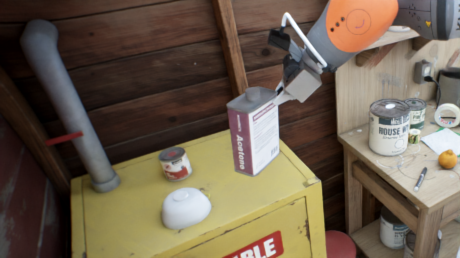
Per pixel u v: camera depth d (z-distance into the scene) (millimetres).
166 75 1146
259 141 780
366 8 653
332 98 1585
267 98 774
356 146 1491
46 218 882
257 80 1333
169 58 1127
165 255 815
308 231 1083
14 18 879
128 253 800
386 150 1407
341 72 1416
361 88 1520
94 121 1084
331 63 724
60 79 807
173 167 989
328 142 1699
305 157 1658
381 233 1864
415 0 702
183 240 831
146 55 1085
